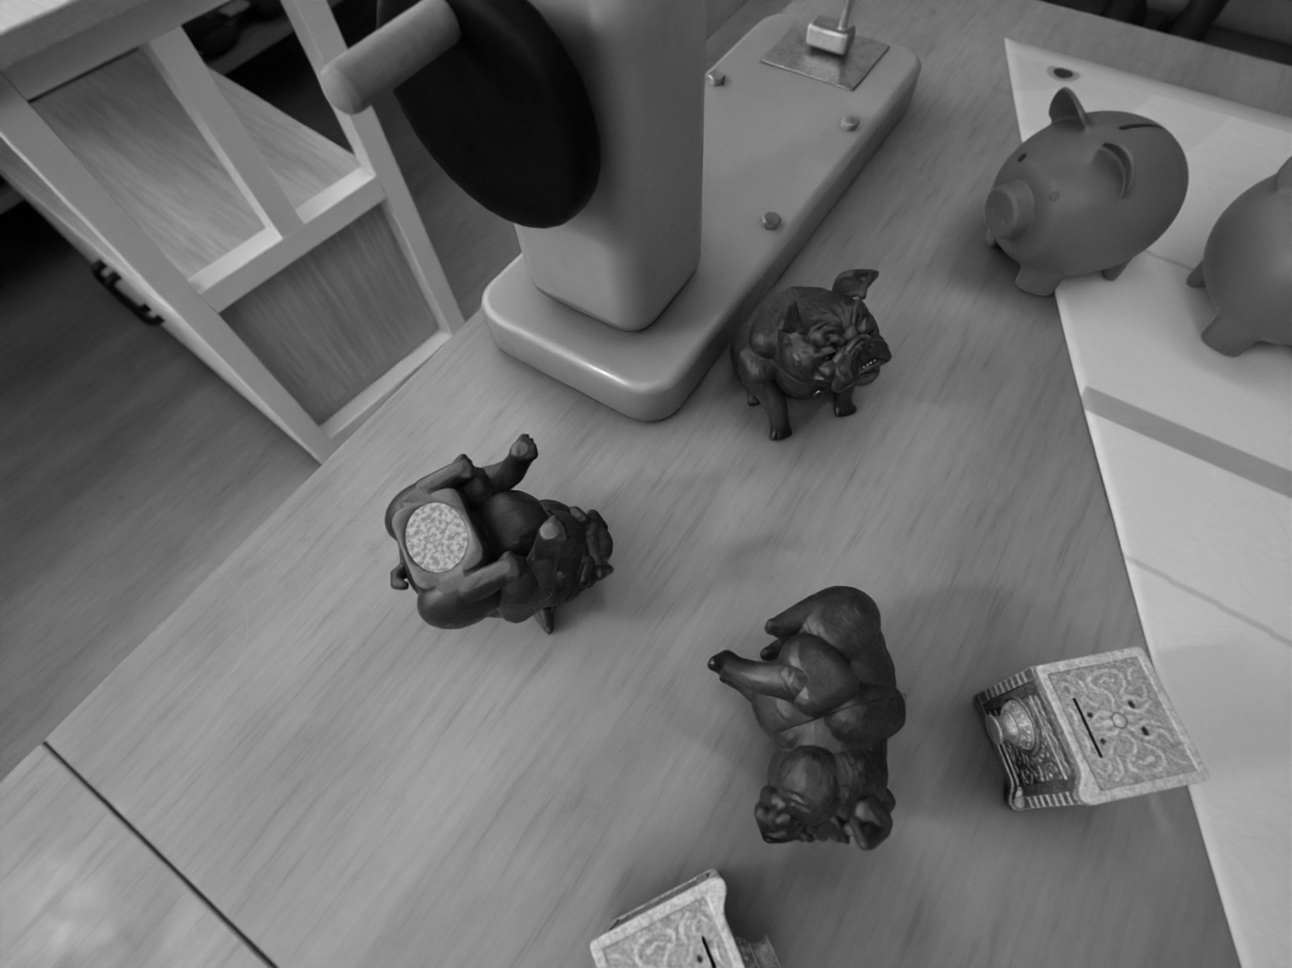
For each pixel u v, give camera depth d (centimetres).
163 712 40.6
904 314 54.6
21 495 120.2
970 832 36.5
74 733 40.2
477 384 52.2
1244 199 48.5
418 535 34.0
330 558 45.3
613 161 34.9
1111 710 31.6
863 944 34.2
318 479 48.4
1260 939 33.7
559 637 42.3
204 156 105.9
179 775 38.9
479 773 38.5
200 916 35.5
